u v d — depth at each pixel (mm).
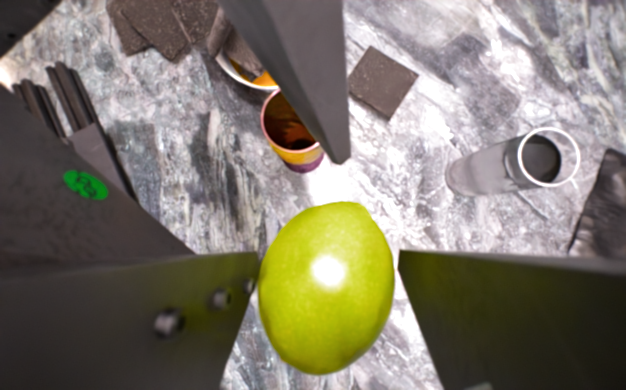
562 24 382
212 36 279
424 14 387
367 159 378
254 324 373
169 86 396
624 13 379
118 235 64
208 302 57
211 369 58
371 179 376
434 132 377
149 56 400
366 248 77
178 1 266
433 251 66
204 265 56
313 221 85
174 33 378
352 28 389
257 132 386
